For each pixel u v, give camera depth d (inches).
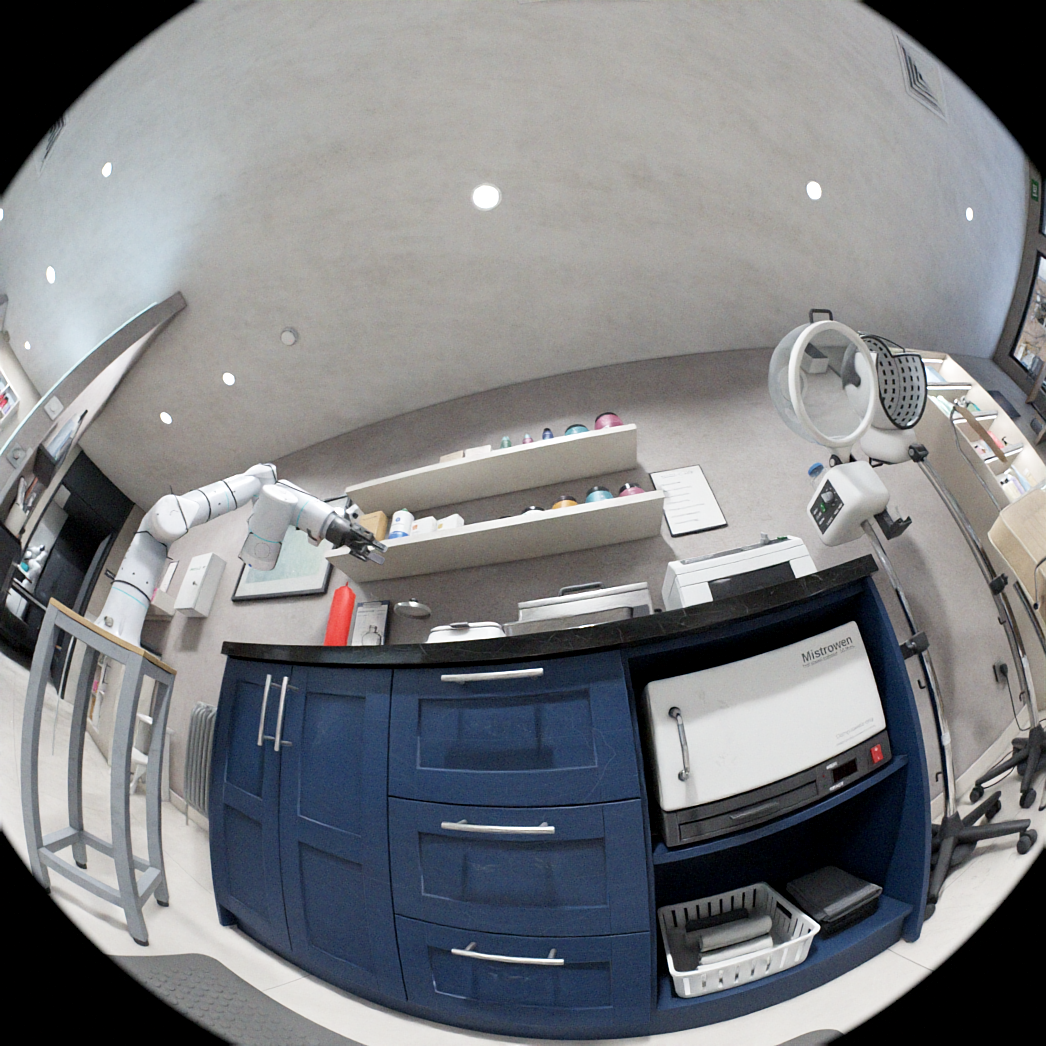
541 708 20.03
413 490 56.65
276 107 20.02
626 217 48.80
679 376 68.54
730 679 18.79
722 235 49.33
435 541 45.24
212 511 29.70
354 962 7.61
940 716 12.73
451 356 72.58
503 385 79.82
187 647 53.69
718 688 18.69
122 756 9.31
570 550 48.76
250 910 9.05
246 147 24.63
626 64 22.04
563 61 22.65
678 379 67.94
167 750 35.15
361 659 23.52
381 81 22.61
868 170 24.44
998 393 37.70
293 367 68.44
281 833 15.15
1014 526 10.08
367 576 52.42
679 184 41.92
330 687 23.24
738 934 8.48
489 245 53.35
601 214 48.60
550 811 15.55
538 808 15.80
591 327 68.62
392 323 64.43
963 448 28.12
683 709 18.55
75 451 61.09
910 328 54.53
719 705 18.00
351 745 20.23
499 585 48.32
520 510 55.67
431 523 48.06
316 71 16.42
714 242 50.90
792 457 49.15
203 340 55.74
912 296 46.19
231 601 58.97
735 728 16.76
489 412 74.49
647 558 45.55
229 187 30.18
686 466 53.38
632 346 72.33
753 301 60.59
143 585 20.23
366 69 19.51
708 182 40.48
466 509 58.47
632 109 30.24
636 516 43.26
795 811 12.33
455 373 76.20
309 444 88.11
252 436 82.49
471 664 22.83
